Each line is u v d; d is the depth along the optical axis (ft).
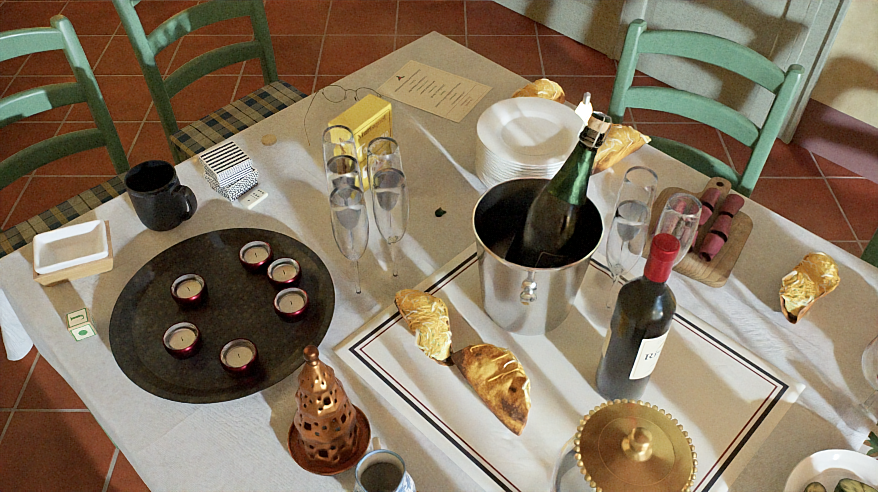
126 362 3.509
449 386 3.476
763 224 4.239
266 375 3.490
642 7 9.148
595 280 3.936
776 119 4.869
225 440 3.278
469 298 3.847
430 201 4.359
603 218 4.266
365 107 4.178
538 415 3.371
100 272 3.941
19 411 6.180
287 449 3.250
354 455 3.215
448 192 4.414
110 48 10.095
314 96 4.906
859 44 7.575
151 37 5.793
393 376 3.512
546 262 3.461
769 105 8.594
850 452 3.156
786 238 4.162
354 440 3.188
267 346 3.617
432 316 3.469
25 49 5.057
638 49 5.152
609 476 2.476
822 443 3.271
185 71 6.177
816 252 3.764
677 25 8.934
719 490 3.118
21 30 4.988
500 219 3.691
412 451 3.247
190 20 6.010
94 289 3.879
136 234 4.161
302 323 3.715
